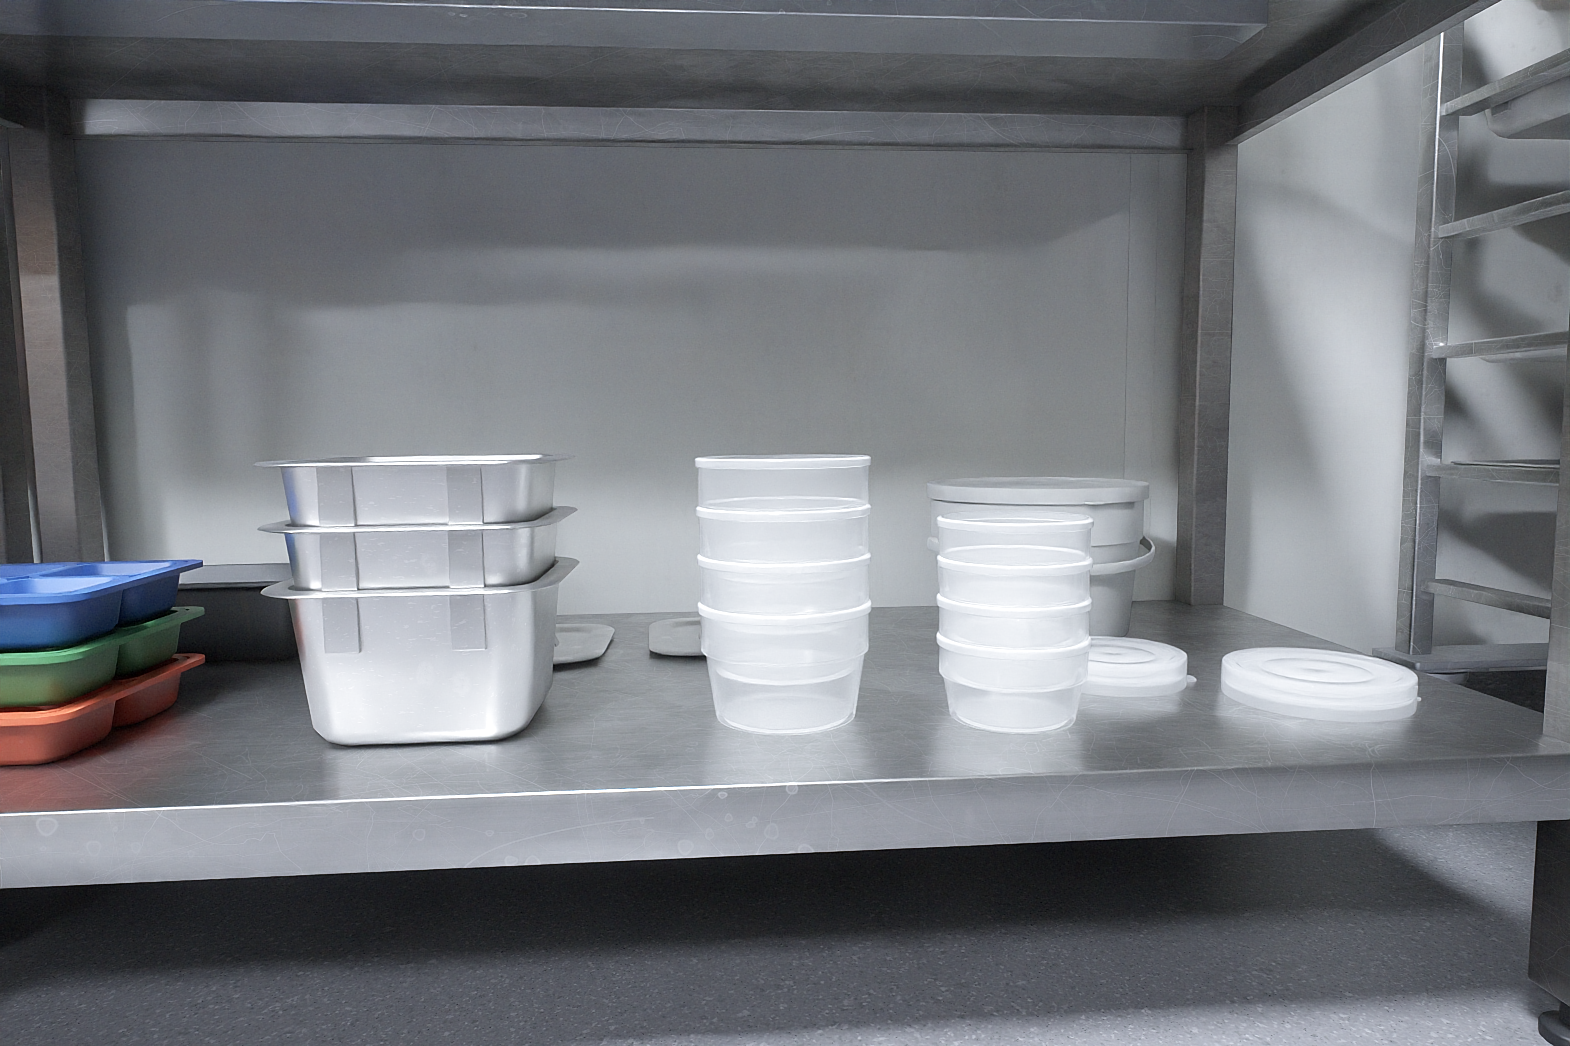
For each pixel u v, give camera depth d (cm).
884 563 108.2
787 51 84.3
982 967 69.1
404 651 58.0
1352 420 111.0
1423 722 62.6
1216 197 100.5
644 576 106.2
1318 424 110.7
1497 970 68.1
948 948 71.6
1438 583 99.1
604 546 105.6
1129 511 85.7
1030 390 107.7
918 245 105.3
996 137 101.7
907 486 107.6
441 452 103.3
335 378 101.7
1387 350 110.6
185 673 78.8
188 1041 61.5
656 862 86.4
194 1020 63.7
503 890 81.4
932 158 104.5
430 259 101.4
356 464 55.2
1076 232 106.5
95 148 97.9
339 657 57.8
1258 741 59.1
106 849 50.4
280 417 101.7
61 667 56.6
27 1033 62.5
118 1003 65.7
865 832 53.5
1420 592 101.5
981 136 101.5
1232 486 110.6
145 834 50.4
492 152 100.9
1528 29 108.5
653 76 89.9
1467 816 56.3
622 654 84.0
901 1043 60.6
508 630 58.6
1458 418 112.0
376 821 51.3
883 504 107.6
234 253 99.8
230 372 100.9
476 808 51.7
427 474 57.0
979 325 106.6
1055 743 59.1
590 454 104.5
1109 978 67.5
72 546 94.7
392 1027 62.8
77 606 57.2
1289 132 107.4
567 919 76.5
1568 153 110.1
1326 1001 64.6
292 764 56.7
